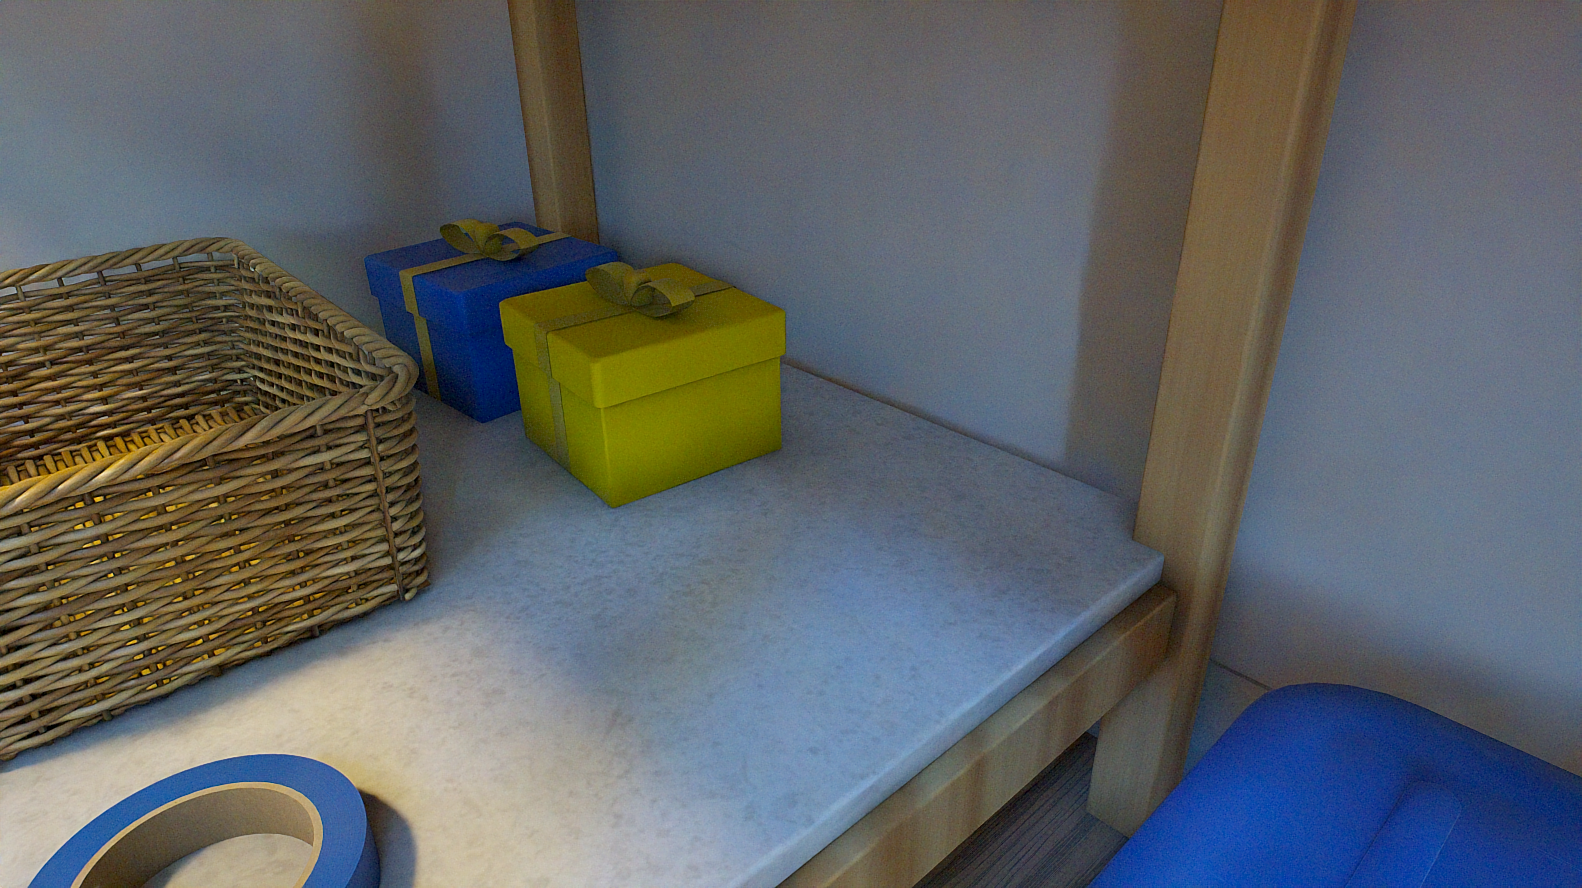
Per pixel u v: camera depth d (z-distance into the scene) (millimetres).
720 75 817
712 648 494
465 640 502
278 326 650
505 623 514
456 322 687
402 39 901
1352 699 414
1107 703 545
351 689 469
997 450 679
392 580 539
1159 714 605
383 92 905
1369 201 498
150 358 697
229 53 812
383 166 927
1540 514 488
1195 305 503
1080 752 729
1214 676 653
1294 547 587
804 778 417
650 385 593
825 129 752
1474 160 460
